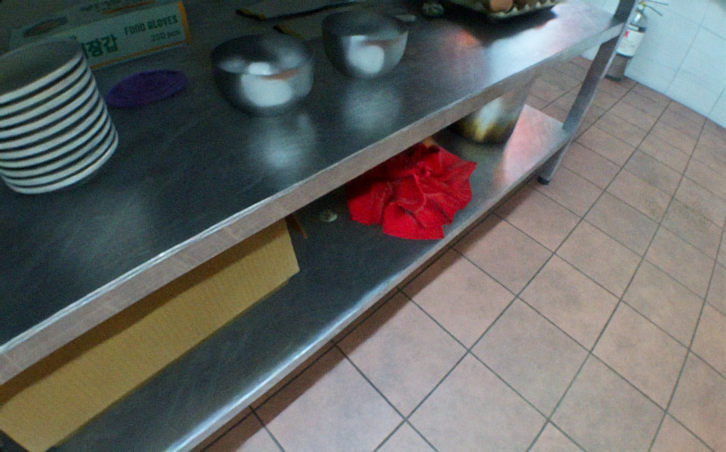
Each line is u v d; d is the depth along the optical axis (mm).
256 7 576
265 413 652
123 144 328
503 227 1013
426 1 694
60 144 246
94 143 265
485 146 925
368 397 685
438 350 758
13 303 211
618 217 1076
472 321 809
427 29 580
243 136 346
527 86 834
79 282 227
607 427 660
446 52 518
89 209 271
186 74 428
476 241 971
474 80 462
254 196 292
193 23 548
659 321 830
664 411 680
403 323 795
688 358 763
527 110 1072
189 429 449
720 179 1279
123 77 419
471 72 478
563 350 771
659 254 982
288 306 583
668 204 1140
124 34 426
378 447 626
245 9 571
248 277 471
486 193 801
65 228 256
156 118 360
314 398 677
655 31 1656
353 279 626
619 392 709
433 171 811
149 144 330
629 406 689
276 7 582
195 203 283
